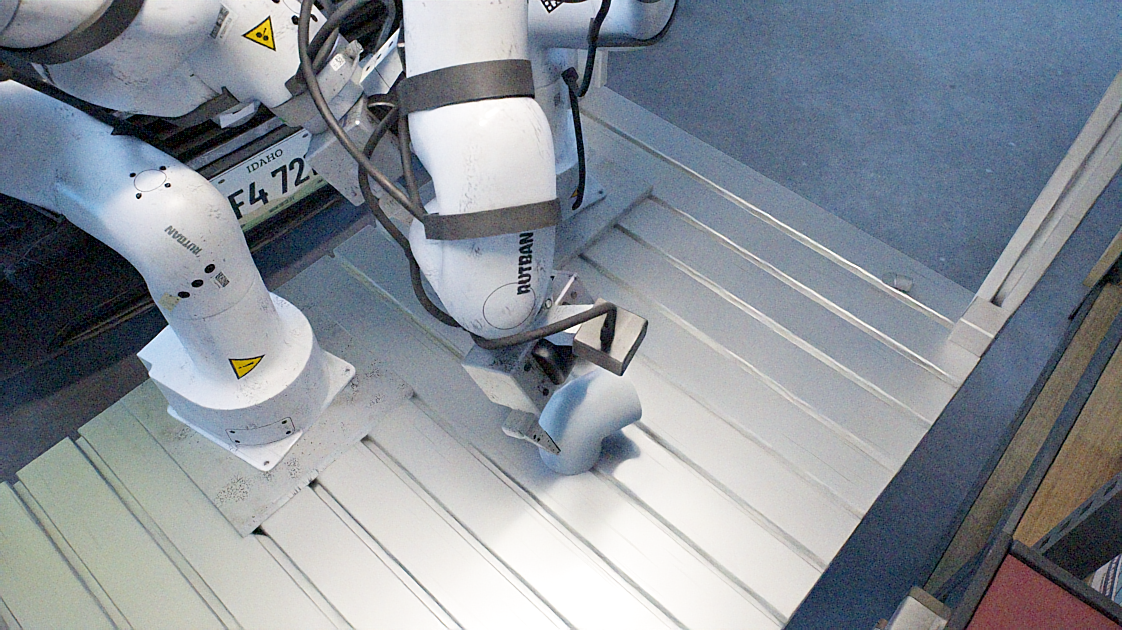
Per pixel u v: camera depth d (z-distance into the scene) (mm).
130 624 690
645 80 2525
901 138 2356
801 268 911
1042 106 2431
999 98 2455
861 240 934
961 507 1576
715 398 813
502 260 534
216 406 710
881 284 900
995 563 644
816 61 2570
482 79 495
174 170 592
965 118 2404
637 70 2554
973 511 1550
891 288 894
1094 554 698
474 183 504
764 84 2507
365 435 791
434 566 716
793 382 823
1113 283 1872
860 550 1640
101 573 716
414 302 888
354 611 694
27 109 584
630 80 2526
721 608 692
